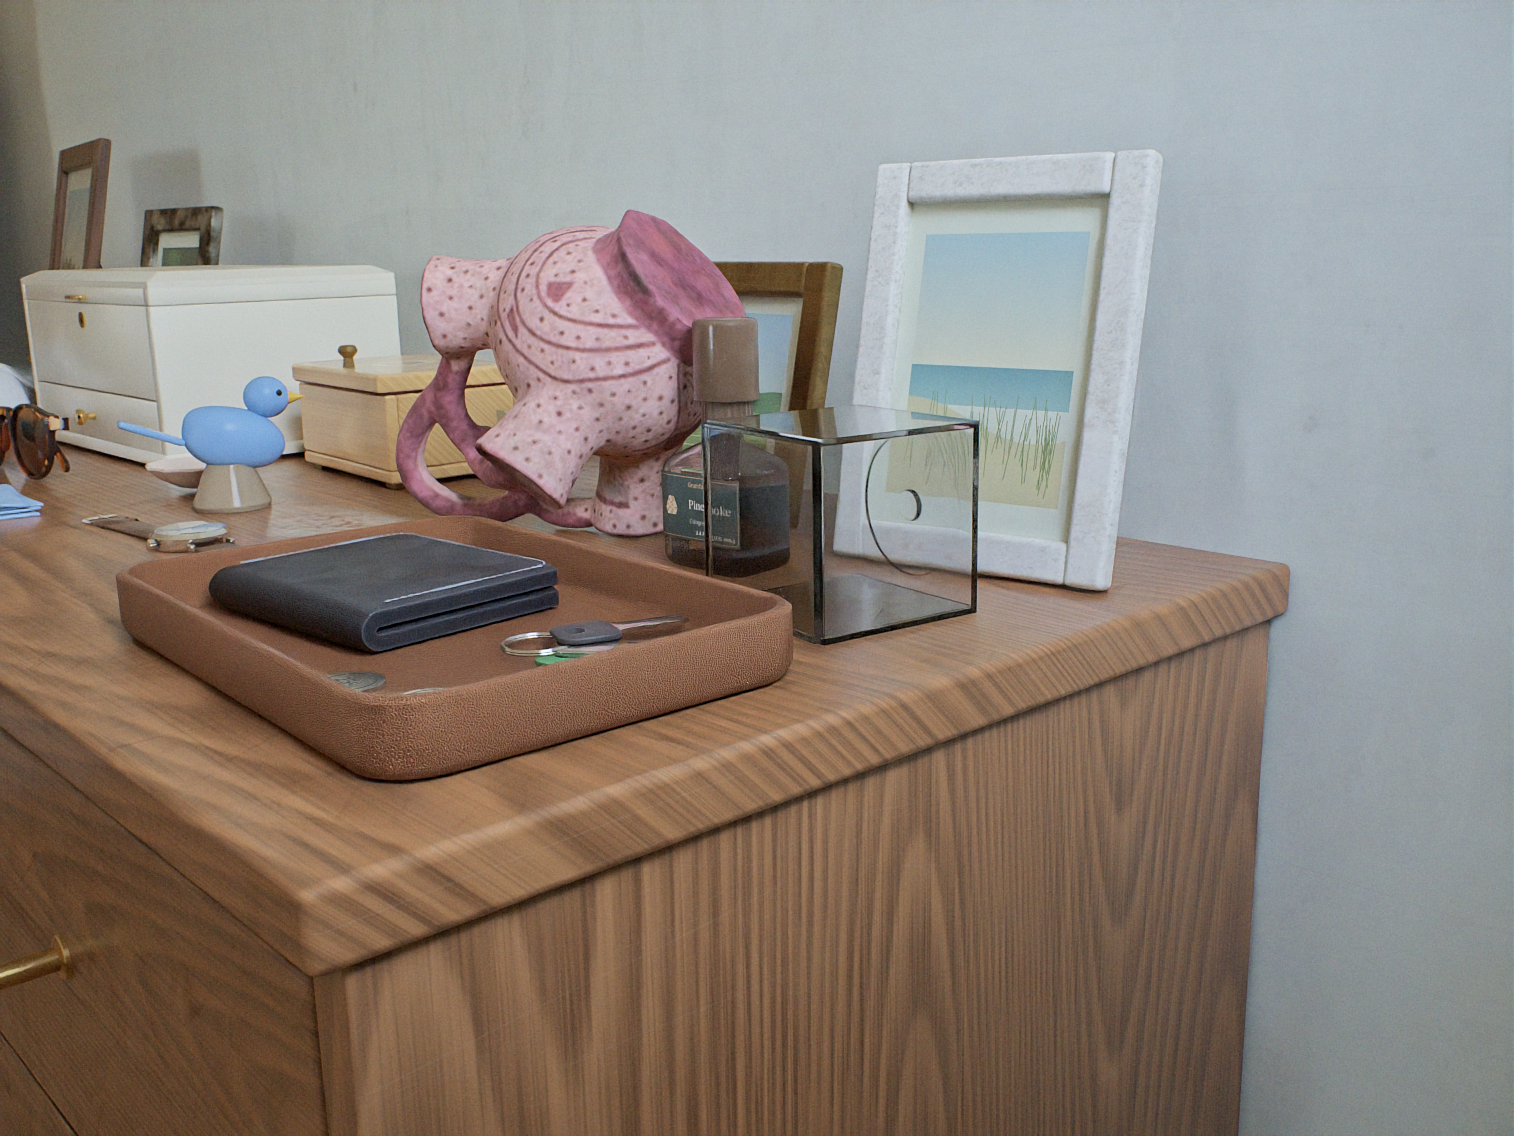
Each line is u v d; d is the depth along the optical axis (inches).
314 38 48.47
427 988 14.57
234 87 53.69
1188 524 26.69
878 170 25.77
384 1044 14.33
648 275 25.27
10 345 80.55
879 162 30.81
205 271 37.98
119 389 39.29
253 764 16.40
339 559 22.80
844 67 31.10
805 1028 18.66
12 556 27.83
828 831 18.37
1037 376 24.09
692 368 26.16
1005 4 27.76
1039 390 24.07
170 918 17.63
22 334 78.54
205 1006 17.19
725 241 34.87
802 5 31.70
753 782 16.86
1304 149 23.88
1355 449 24.08
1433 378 22.94
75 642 21.65
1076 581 23.30
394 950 14.24
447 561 22.50
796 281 28.72
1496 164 21.72
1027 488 24.19
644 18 35.72
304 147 50.33
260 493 32.33
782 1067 18.47
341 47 47.21
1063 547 23.49
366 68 46.24
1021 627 21.41
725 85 33.96
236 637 18.00
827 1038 18.99
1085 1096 23.73
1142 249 22.72
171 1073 18.70
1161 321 26.40
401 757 15.48
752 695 18.50
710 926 17.19
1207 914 25.64
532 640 20.53
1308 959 26.34
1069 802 22.05
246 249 55.29
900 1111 20.33
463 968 14.84
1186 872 24.88
